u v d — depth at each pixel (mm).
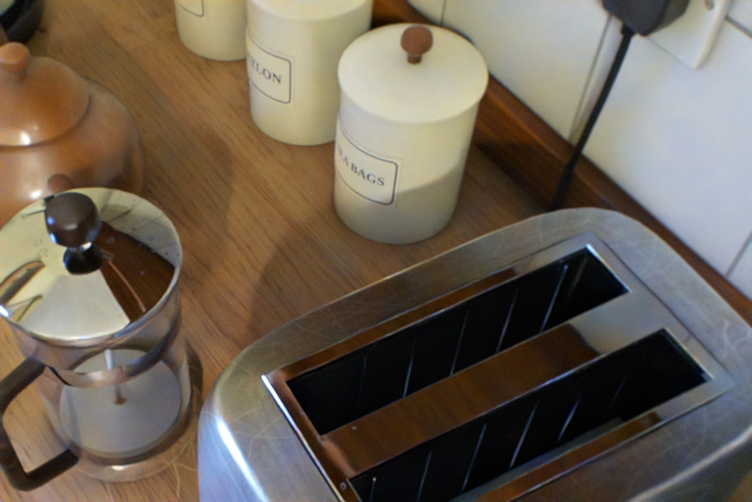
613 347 441
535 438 483
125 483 628
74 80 646
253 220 746
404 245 727
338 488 408
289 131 776
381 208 697
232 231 741
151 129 805
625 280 462
